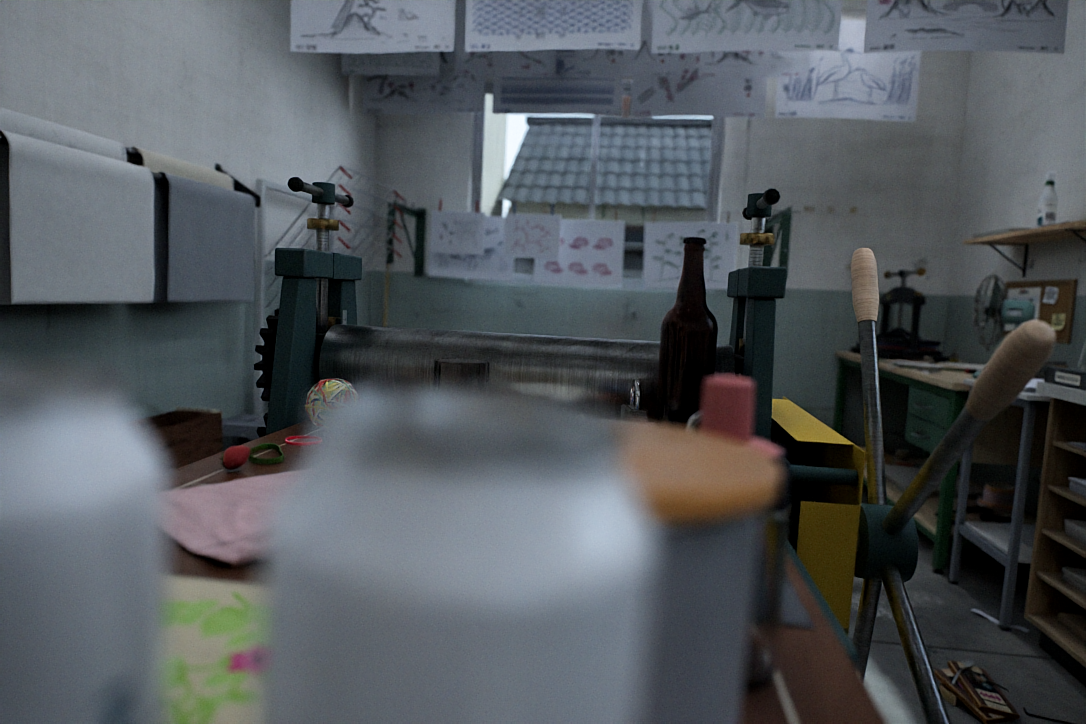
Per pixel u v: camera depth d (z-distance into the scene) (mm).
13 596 109
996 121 3760
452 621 91
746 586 227
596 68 3704
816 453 948
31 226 1816
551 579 95
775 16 2835
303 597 97
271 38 3294
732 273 1056
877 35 2803
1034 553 2197
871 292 946
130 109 2415
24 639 111
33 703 112
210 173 2738
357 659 93
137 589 130
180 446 2480
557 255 4215
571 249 4364
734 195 4360
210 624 389
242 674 341
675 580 205
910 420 3164
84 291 2005
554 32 2963
